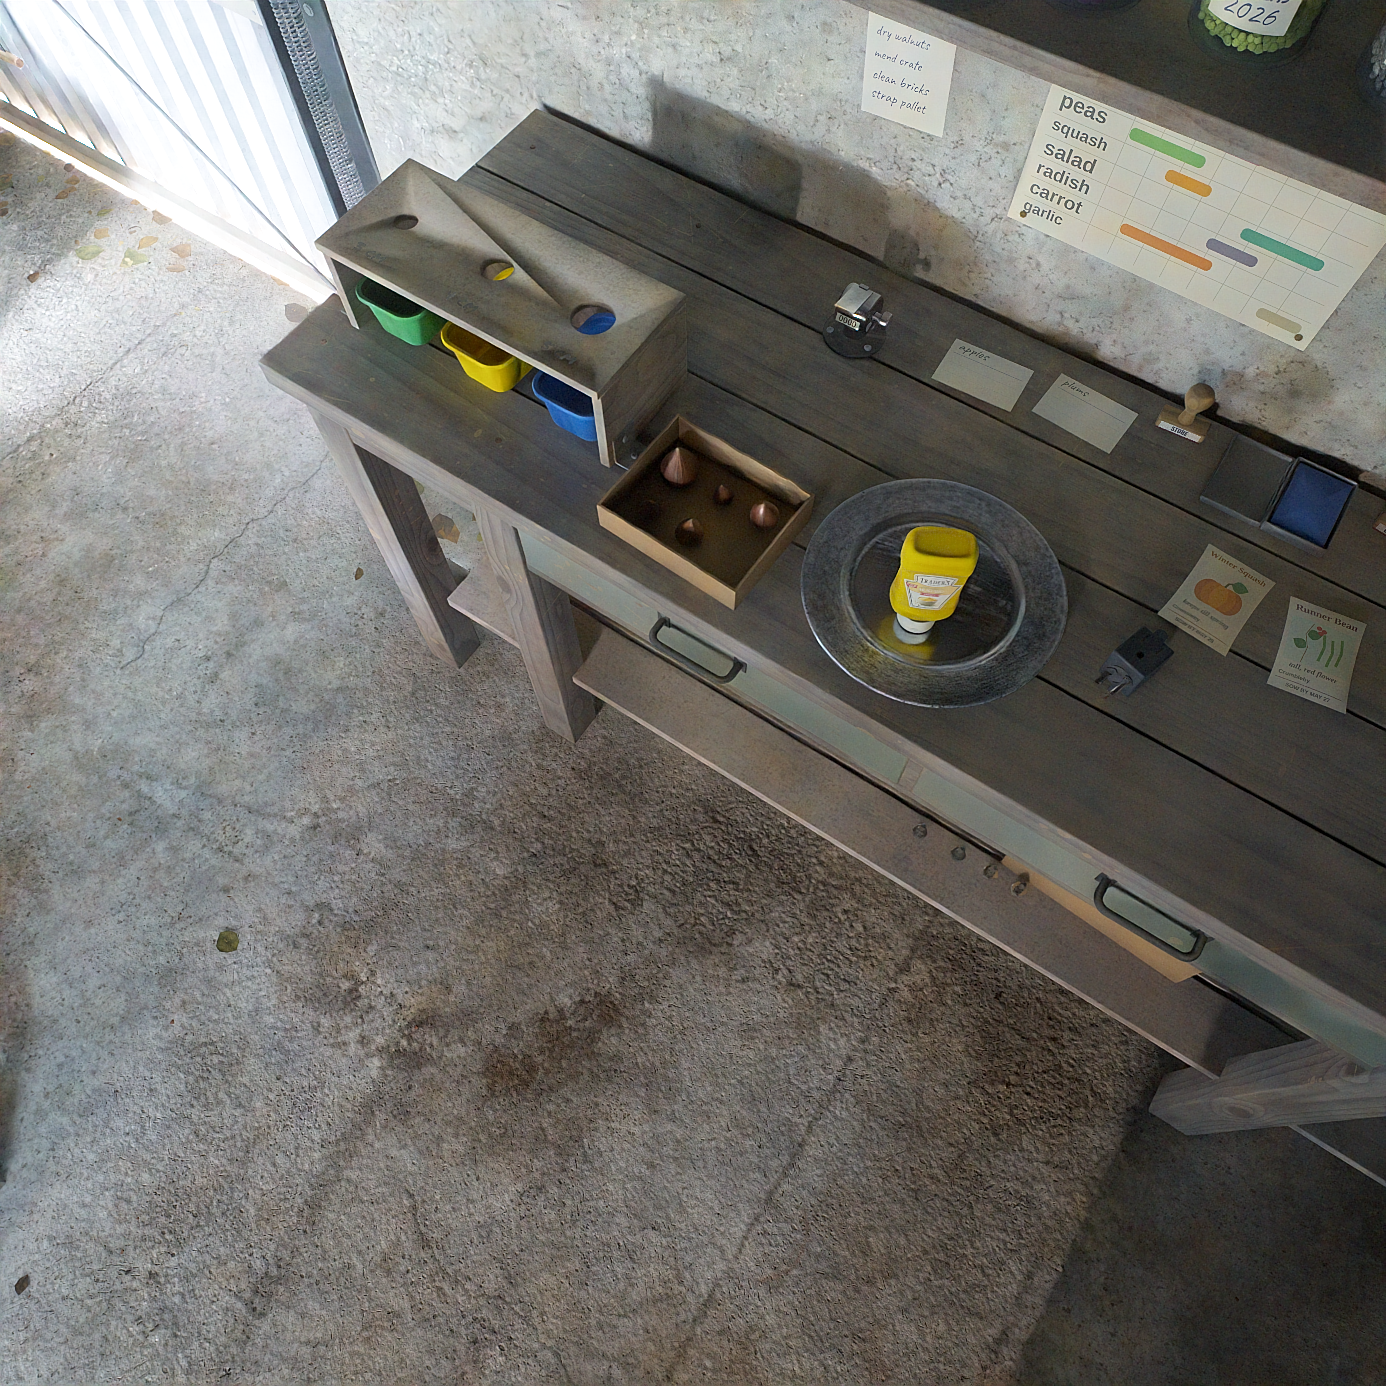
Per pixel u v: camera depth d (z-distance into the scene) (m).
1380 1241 1.608
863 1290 1.582
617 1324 1.564
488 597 1.836
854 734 1.214
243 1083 1.711
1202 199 1.075
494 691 2.014
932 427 1.256
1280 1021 1.525
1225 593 1.148
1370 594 1.155
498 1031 1.745
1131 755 1.074
